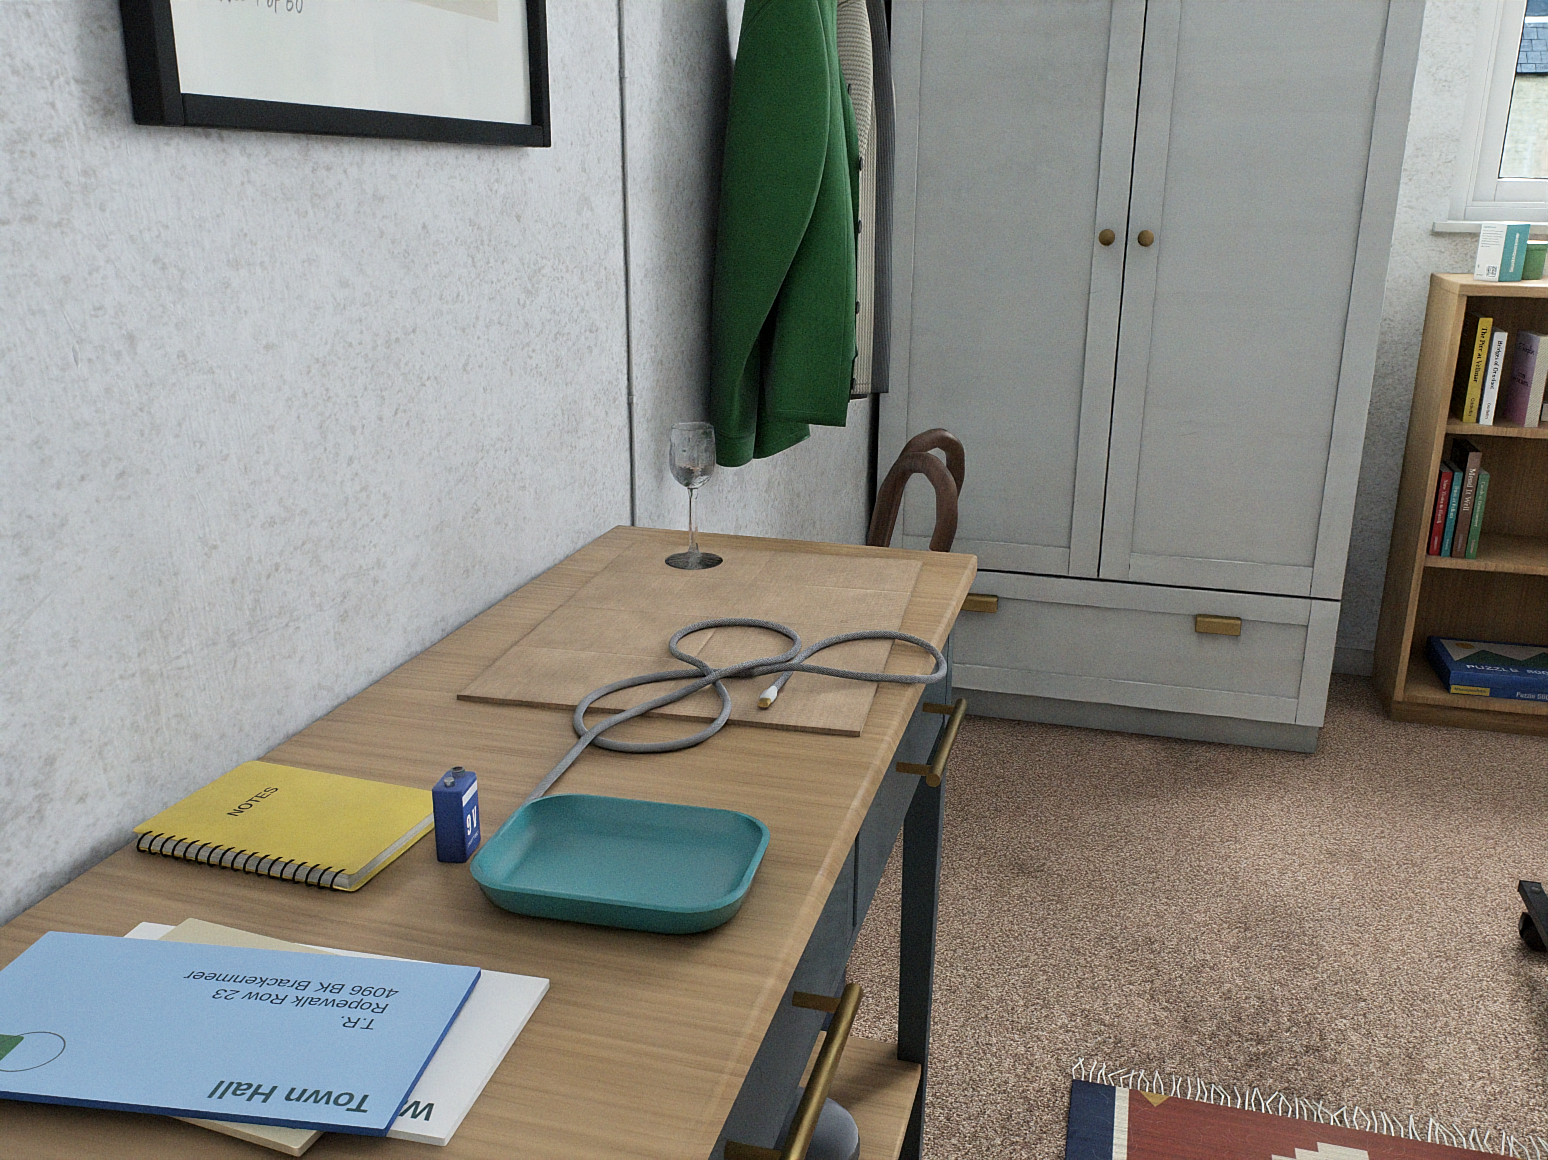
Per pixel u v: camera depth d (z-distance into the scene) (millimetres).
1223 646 2725
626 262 1428
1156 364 2599
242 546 853
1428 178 2878
